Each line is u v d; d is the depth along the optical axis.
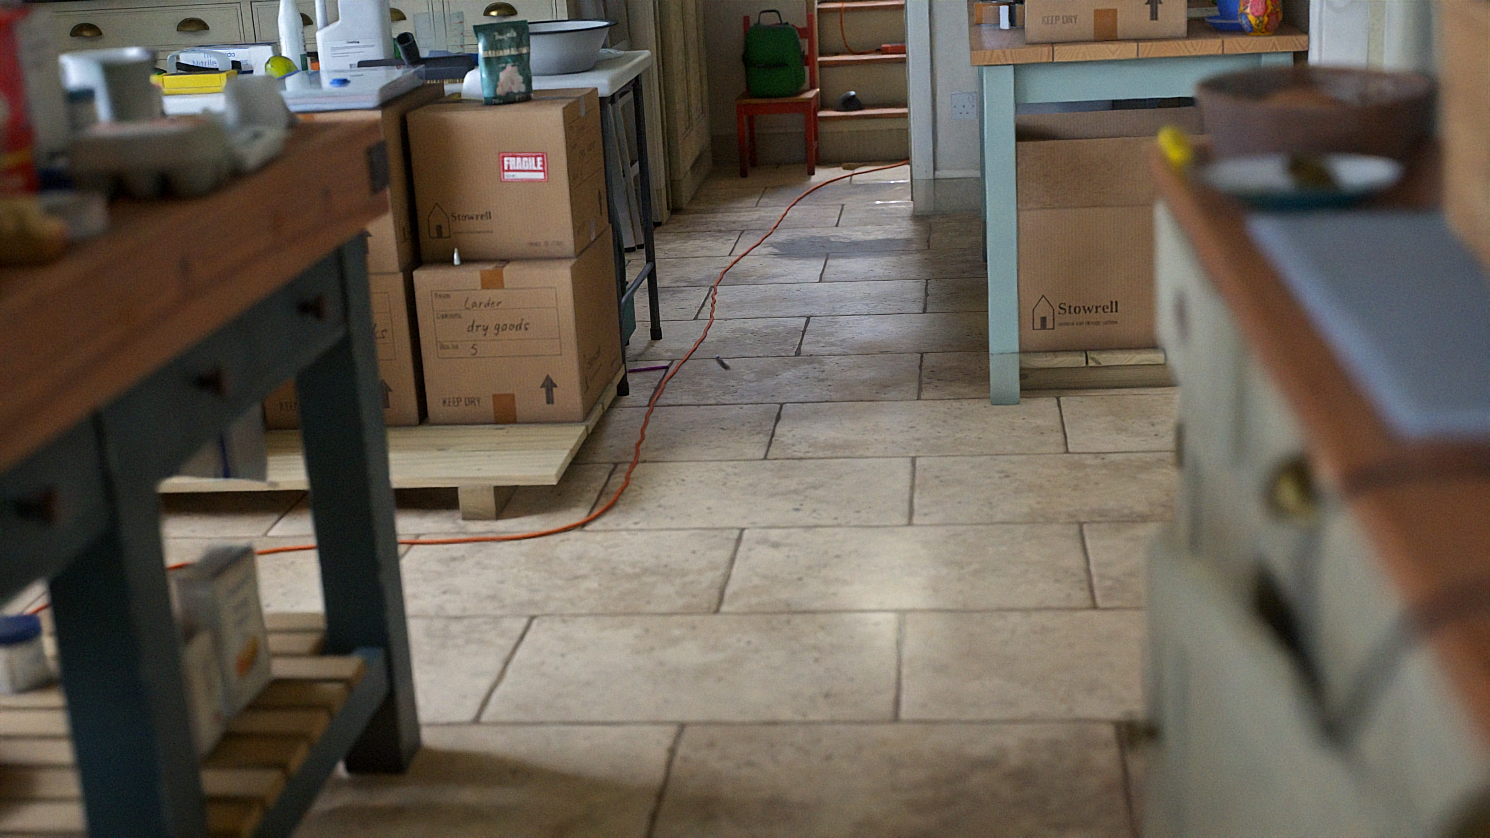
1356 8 3.827
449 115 3.887
